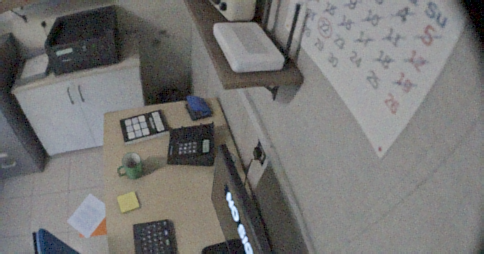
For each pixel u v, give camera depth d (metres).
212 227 1.028
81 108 1.735
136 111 1.372
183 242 0.990
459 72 0.201
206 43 0.669
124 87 1.686
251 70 0.589
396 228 0.359
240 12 0.693
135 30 1.798
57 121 1.766
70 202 1.853
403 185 0.340
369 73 0.382
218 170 0.793
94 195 1.898
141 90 1.740
